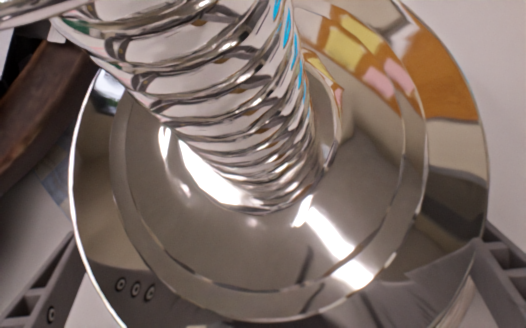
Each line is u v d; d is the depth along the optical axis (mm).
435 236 115
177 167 127
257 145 90
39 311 112
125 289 123
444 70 135
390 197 116
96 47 54
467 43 207
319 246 113
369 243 113
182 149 127
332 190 117
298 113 99
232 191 120
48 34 178
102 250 129
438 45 139
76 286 132
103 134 142
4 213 213
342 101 126
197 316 115
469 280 157
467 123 127
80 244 133
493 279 106
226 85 69
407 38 139
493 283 106
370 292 111
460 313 155
